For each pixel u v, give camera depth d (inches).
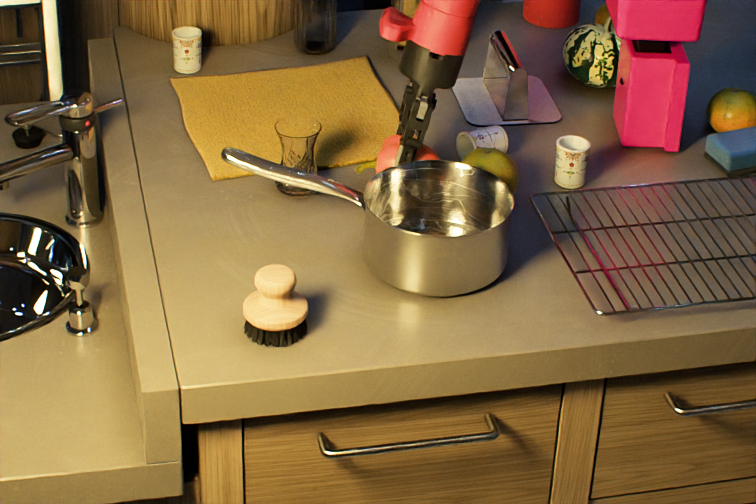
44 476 69.79
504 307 74.80
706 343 73.99
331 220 80.85
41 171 92.13
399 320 73.65
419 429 74.07
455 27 78.19
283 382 69.90
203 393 69.29
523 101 89.79
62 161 84.55
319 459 73.72
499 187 77.66
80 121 83.74
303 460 73.55
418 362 70.99
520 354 71.92
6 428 72.35
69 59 150.23
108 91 92.19
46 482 69.98
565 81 95.01
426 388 71.78
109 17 148.91
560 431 75.92
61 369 76.26
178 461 70.96
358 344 71.97
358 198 76.70
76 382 75.45
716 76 96.37
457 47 78.74
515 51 98.27
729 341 74.24
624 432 76.95
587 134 89.46
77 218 86.88
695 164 86.98
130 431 72.52
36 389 74.88
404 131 79.75
